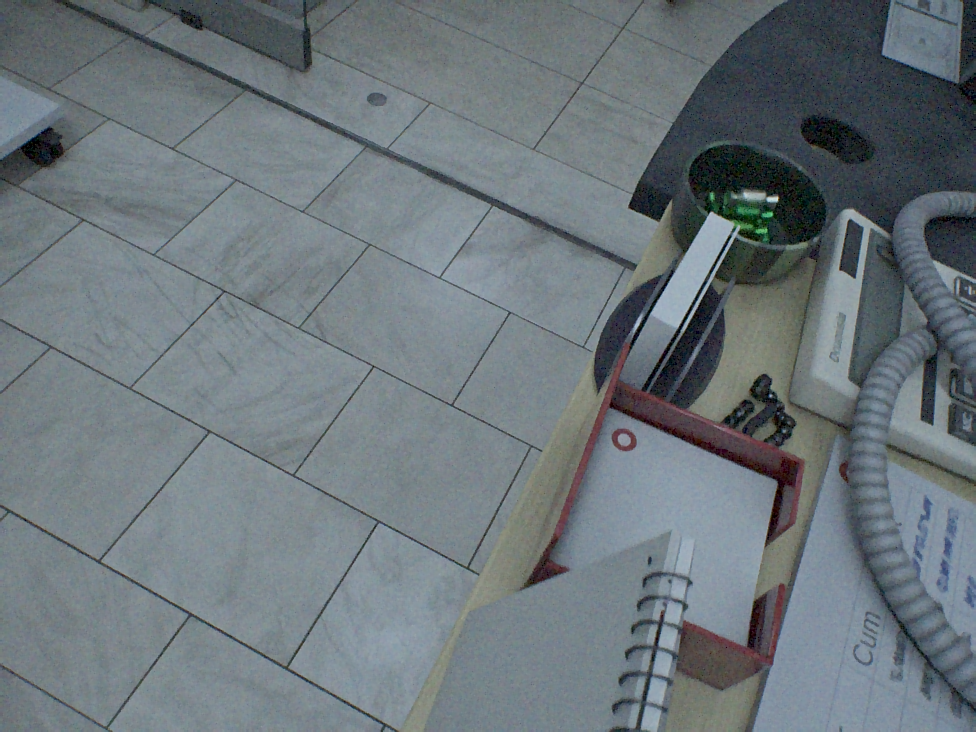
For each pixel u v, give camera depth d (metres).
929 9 0.703
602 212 1.580
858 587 0.348
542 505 0.352
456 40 1.839
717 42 2.037
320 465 1.153
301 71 1.674
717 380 0.412
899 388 0.379
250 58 1.669
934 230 0.519
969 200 0.514
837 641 0.331
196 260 1.332
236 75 1.629
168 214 1.380
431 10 1.894
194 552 1.048
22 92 1.336
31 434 1.104
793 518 0.315
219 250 1.353
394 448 1.190
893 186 0.539
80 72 1.552
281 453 1.153
